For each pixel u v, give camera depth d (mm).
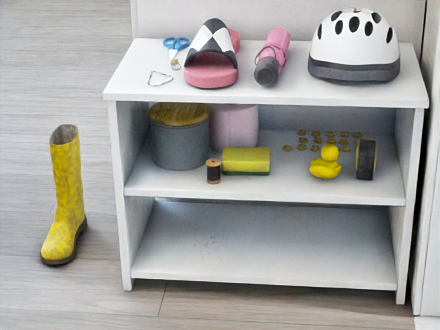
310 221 1917
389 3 1751
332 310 1706
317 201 1628
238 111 1745
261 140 1844
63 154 1863
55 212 1920
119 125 1611
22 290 1789
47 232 1995
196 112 1710
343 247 1819
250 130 1779
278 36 1676
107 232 1989
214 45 1591
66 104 2679
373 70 1534
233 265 1766
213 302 1738
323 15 1779
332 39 1538
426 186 1562
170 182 1681
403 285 1691
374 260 1772
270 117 1901
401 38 1783
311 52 1607
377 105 1512
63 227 1910
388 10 1758
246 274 1736
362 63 1518
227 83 1559
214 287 1784
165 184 1674
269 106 1889
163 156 1721
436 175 1534
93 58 3052
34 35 3298
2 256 1907
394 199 1607
